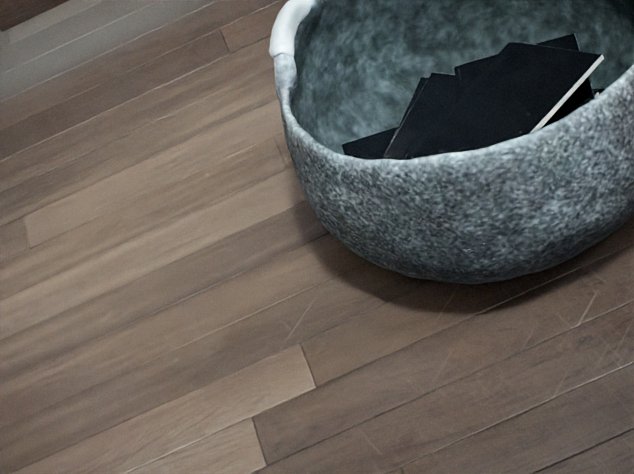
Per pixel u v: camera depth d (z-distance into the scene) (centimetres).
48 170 190.7
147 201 178.6
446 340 145.5
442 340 145.6
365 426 141.4
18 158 195.1
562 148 130.2
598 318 140.5
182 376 155.2
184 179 179.0
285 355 151.9
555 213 133.5
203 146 182.3
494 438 134.9
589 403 133.9
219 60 194.4
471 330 145.2
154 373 157.0
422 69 169.3
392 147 155.4
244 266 163.9
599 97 130.2
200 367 155.1
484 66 159.4
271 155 176.2
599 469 128.5
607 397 133.6
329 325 152.7
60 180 188.1
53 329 168.0
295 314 155.7
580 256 146.9
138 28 207.3
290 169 173.0
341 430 142.1
